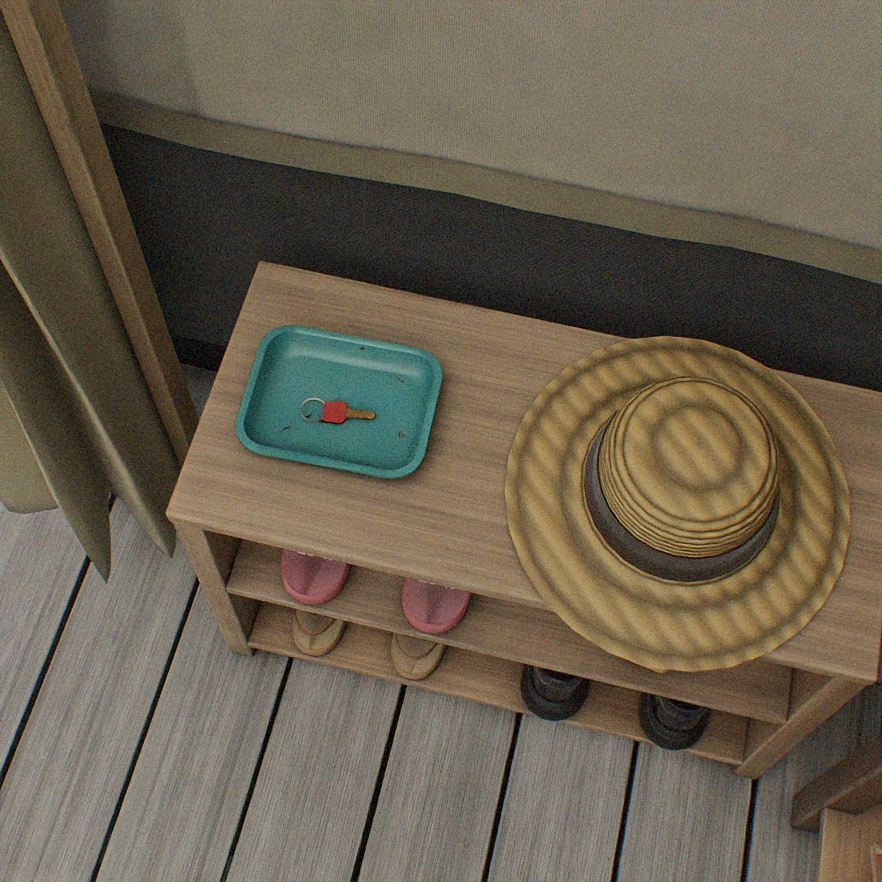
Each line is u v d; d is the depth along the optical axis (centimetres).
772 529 111.6
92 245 113.8
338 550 111.9
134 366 131.6
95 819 143.4
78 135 98.4
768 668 127.1
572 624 108.6
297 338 120.4
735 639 108.0
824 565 111.4
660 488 104.4
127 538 159.4
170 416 140.3
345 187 122.1
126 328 124.2
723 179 109.2
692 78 99.2
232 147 120.0
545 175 114.2
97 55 114.4
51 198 105.6
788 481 114.5
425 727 148.9
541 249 123.7
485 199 118.9
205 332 156.9
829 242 112.3
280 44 106.6
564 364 121.3
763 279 120.7
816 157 103.8
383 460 115.9
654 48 97.3
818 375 131.9
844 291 118.4
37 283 104.7
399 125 112.8
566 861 142.1
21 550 158.5
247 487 114.7
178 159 124.8
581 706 144.3
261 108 114.3
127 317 122.1
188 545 121.0
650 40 96.6
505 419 118.4
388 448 116.5
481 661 146.5
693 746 142.3
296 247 133.2
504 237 123.6
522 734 148.7
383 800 144.9
